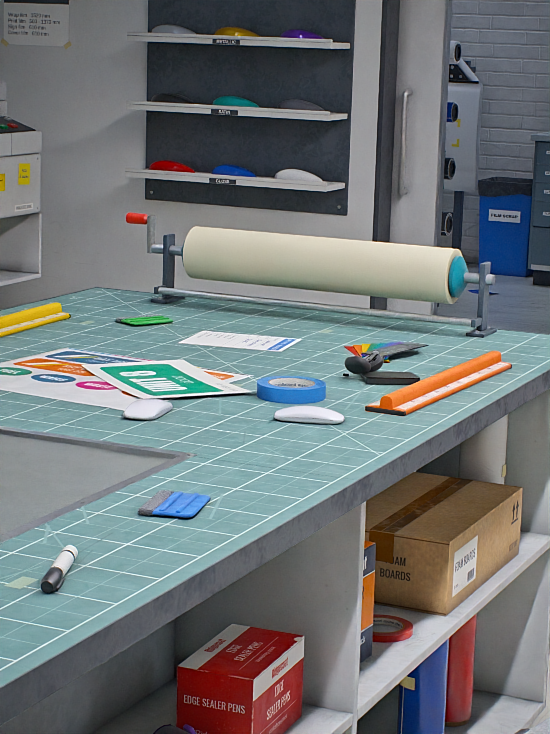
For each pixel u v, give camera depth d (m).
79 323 3.674
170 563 2.092
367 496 2.534
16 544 2.147
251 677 2.517
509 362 3.401
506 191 10.920
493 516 3.389
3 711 1.700
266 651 2.618
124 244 6.908
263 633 2.693
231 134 6.622
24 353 3.336
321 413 2.832
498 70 11.247
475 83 10.984
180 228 6.794
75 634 1.844
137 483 2.442
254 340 3.538
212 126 6.650
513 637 3.793
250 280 3.865
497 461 3.617
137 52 6.745
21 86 6.984
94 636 1.847
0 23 6.977
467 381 3.158
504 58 11.218
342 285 3.765
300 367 3.287
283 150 6.544
